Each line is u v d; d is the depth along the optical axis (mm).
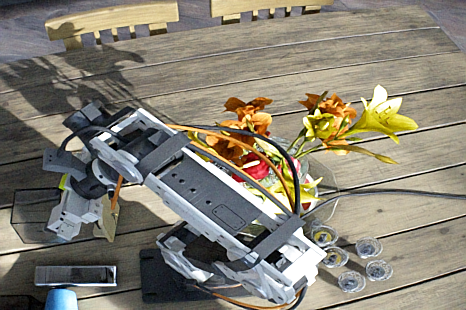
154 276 989
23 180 1130
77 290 976
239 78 1325
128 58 1371
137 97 1283
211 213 624
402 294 975
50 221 737
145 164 625
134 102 1273
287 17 1484
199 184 639
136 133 719
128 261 1019
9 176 1136
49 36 1401
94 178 736
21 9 2724
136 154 631
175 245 835
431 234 1058
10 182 1126
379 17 1497
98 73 1337
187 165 647
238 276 710
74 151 1190
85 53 1385
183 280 920
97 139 642
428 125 1238
